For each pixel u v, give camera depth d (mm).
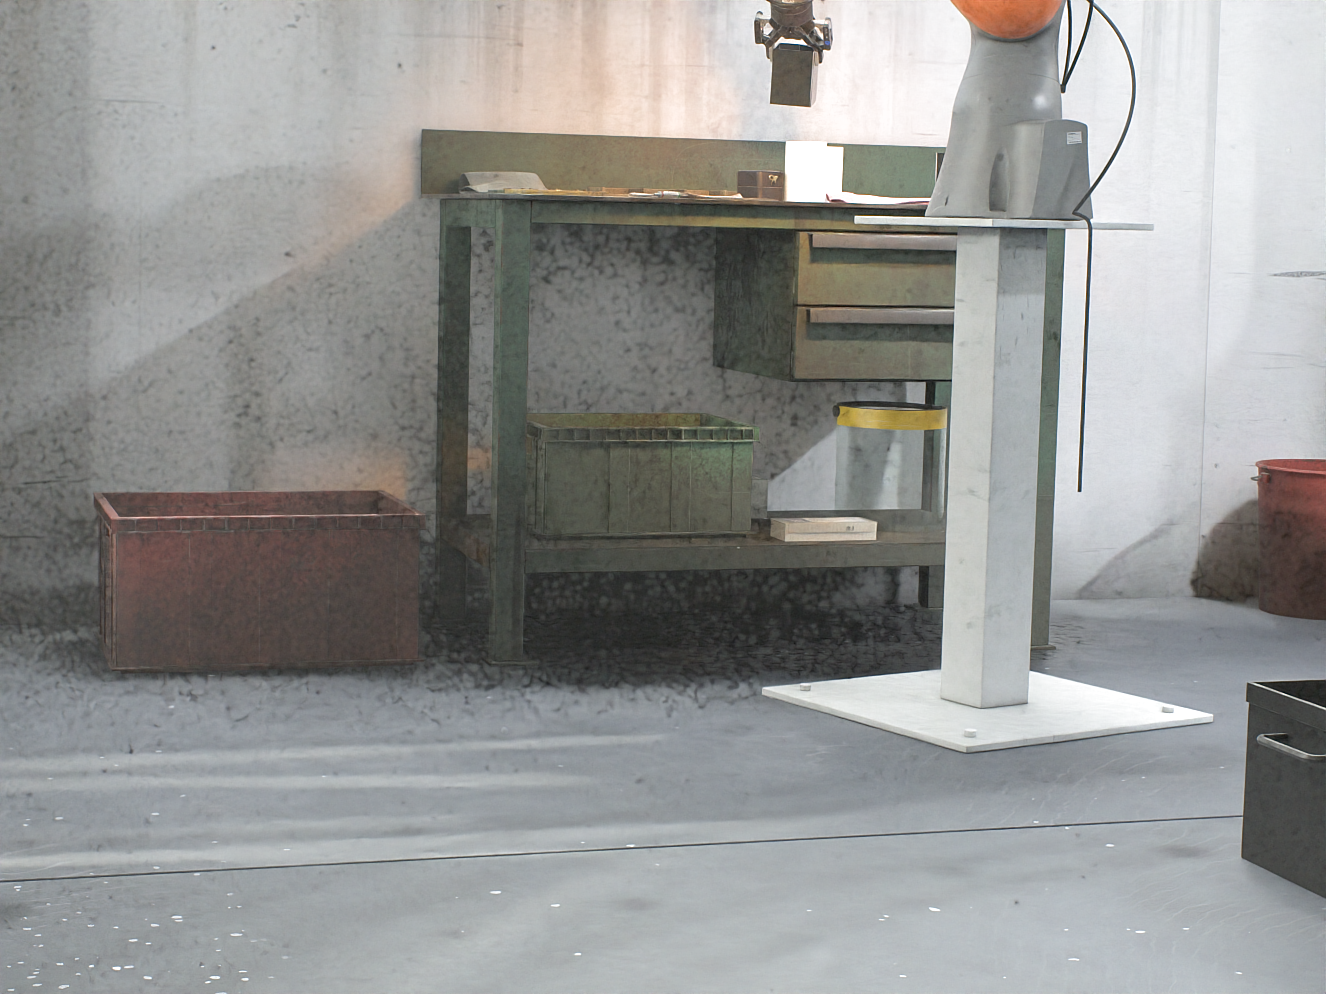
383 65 4673
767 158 4889
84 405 4583
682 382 4915
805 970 2588
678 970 2577
